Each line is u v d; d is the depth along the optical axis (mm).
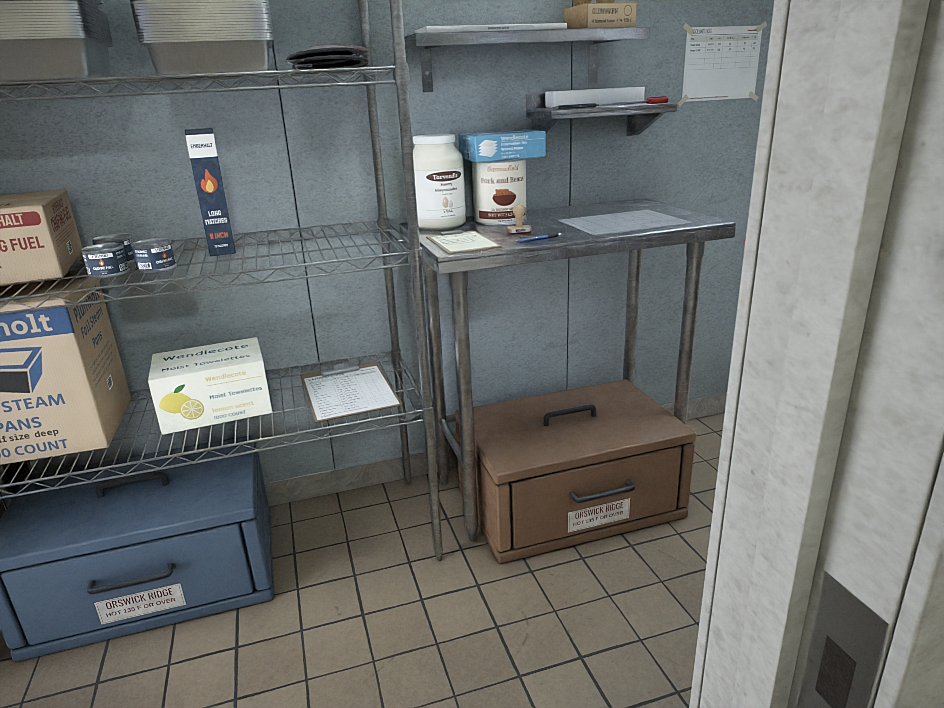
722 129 2199
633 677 1512
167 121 1706
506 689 1497
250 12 1324
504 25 1711
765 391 365
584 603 1730
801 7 302
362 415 2181
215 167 1519
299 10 1705
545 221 1896
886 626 309
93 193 1715
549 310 2250
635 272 2177
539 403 2131
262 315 1962
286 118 1788
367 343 2094
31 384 1490
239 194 1822
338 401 1766
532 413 2070
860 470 310
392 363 2145
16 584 1551
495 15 1854
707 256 2365
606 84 2023
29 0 1225
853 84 266
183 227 1809
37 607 1587
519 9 1867
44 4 1224
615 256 2251
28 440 1534
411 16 1790
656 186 2201
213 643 1659
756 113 2215
